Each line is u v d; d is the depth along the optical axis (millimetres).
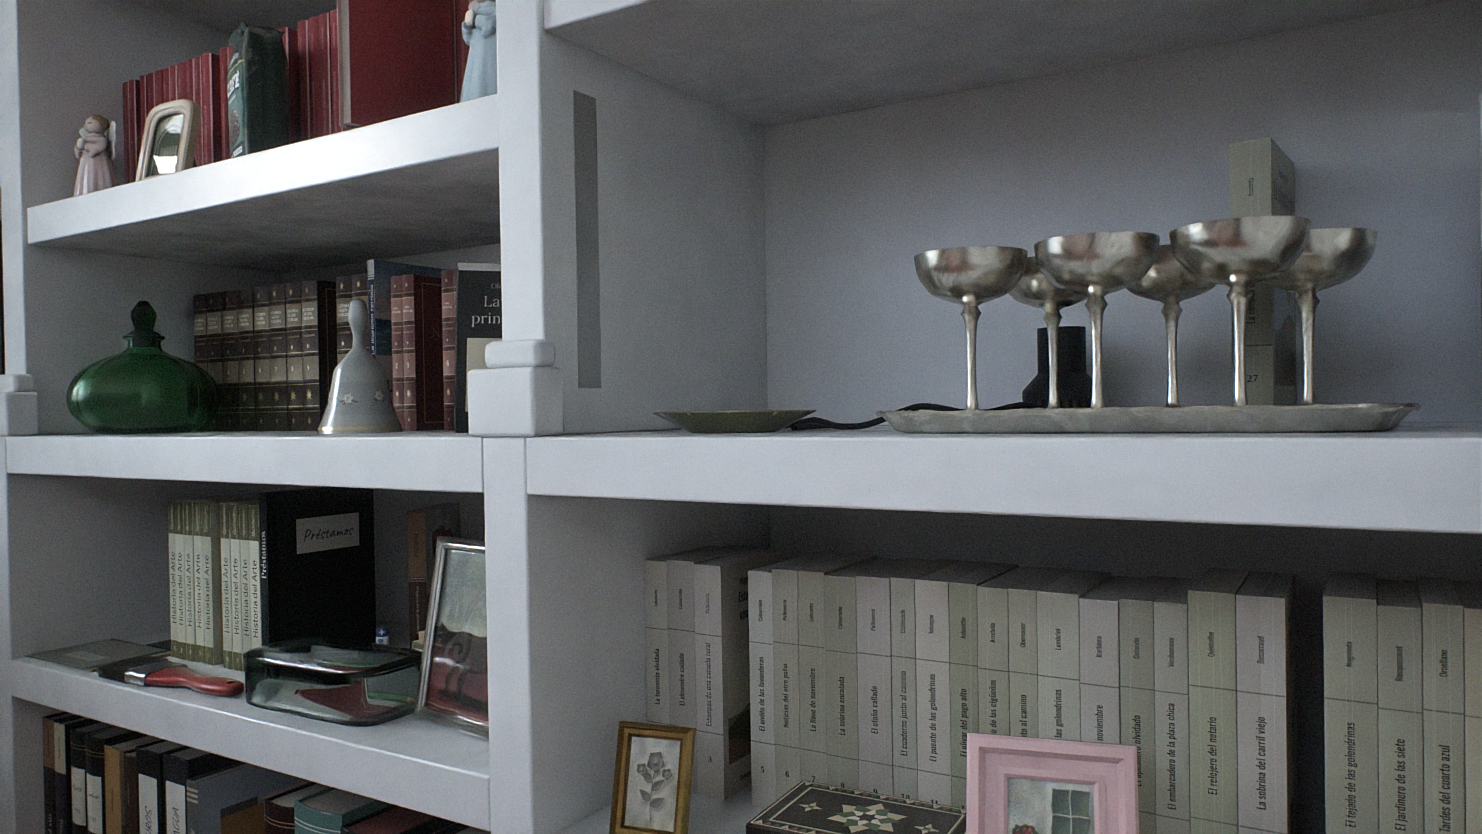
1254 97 874
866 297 1068
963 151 1010
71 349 1331
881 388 1061
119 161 1385
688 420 818
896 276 1050
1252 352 774
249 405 1360
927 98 1029
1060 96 960
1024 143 978
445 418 1165
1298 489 524
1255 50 873
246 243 1309
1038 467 593
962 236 1012
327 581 1229
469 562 988
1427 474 495
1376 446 505
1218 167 890
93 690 1163
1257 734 671
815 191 1097
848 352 1080
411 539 1228
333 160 969
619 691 905
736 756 910
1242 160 776
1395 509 502
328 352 1299
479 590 971
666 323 970
